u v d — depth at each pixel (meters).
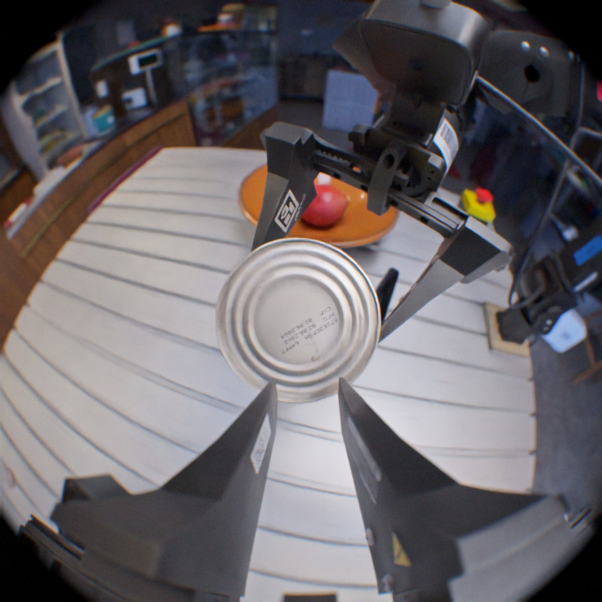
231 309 0.112
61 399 0.234
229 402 0.267
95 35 0.944
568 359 1.240
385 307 0.232
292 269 0.109
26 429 0.192
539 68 0.054
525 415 0.270
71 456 0.196
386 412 0.270
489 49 0.065
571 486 0.715
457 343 0.322
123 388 0.260
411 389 0.285
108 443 0.219
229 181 0.503
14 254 0.320
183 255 0.380
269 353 0.111
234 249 0.390
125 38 1.305
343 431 0.083
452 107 0.107
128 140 0.587
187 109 0.796
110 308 0.319
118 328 0.303
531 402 0.270
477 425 0.258
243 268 0.110
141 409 0.250
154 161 0.574
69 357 0.269
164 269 0.363
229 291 0.111
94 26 0.803
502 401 0.274
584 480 0.701
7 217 0.954
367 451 0.057
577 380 1.093
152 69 0.621
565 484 0.740
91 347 0.294
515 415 0.272
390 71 0.076
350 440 0.073
